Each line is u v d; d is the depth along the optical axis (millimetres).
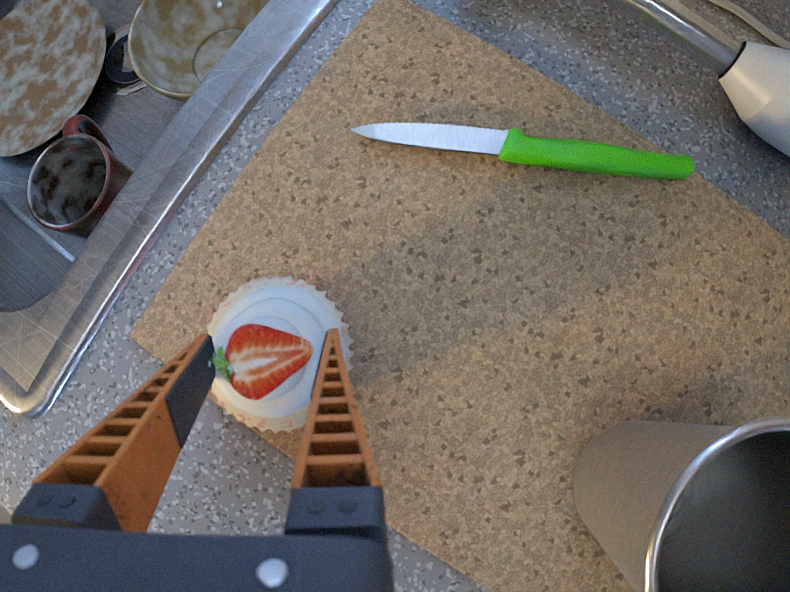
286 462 253
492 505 243
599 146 254
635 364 250
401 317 256
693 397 247
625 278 256
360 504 113
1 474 255
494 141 260
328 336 196
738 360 249
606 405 248
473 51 275
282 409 201
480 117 269
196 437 256
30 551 89
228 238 264
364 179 266
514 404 250
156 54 432
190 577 87
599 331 253
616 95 274
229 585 86
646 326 253
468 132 261
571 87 275
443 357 253
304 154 269
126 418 146
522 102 270
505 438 247
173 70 443
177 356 184
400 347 255
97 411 258
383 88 273
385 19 279
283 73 281
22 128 458
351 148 269
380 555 96
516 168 265
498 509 243
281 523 249
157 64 431
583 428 247
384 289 258
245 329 181
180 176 270
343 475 129
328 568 90
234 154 275
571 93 270
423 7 284
